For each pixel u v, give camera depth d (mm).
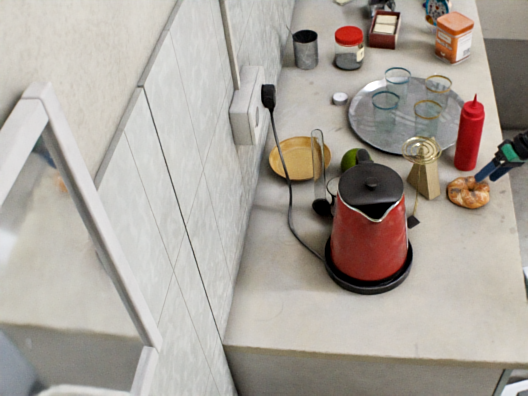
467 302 1171
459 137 1348
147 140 747
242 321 1204
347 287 1215
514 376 1921
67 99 564
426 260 1250
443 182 1387
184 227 909
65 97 560
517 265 1213
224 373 1195
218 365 1145
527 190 2444
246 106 1149
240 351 1185
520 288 1176
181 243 897
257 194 1427
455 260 1241
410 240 1289
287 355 1168
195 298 979
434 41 1760
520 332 1112
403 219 1132
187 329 941
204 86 983
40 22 507
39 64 511
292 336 1169
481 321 1139
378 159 1459
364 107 1587
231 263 1222
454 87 1609
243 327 1194
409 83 1634
